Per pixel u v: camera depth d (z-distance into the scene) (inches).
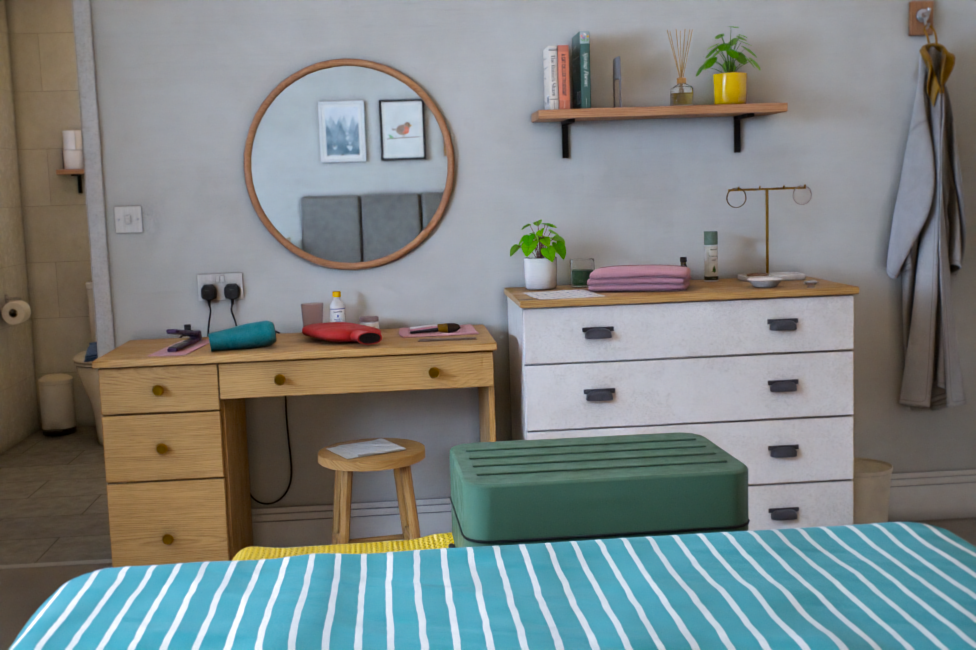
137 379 130.01
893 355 156.47
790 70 151.02
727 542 74.85
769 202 152.76
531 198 150.22
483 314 151.43
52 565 151.94
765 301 134.73
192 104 145.53
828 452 137.40
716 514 83.30
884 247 154.69
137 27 143.96
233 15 144.71
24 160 239.53
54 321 243.68
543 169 149.92
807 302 135.14
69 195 241.04
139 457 131.01
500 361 152.30
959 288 156.15
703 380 135.21
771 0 149.80
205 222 147.28
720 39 149.85
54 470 206.63
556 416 134.30
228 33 144.90
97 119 144.35
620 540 76.05
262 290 148.81
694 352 134.74
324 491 152.39
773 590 65.06
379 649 59.13
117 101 144.77
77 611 66.61
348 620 63.06
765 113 147.00
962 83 153.02
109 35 143.80
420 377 132.53
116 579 71.90
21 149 239.24
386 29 146.37
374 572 71.61
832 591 65.17
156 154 145.86
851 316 135.75
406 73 147.18
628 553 73.59
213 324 148.81
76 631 63.48
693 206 152.02
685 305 134.03
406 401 151.91
